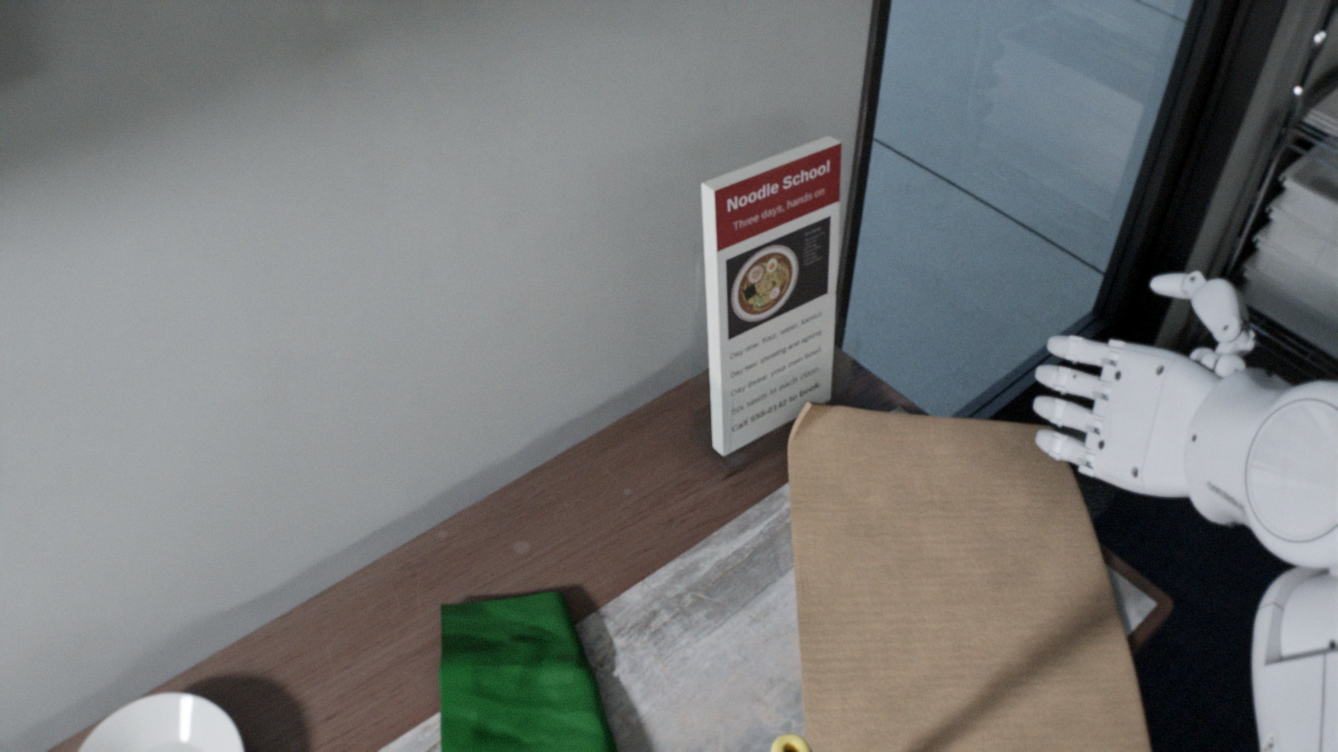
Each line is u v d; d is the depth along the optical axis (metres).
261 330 0.546
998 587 0.639
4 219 0.415
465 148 0.570
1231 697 1.422
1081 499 0.693
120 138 0.433
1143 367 0.526
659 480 0.711
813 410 0.716
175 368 0.521
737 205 0.604
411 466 0.689
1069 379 0.602
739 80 0.685
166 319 0.501
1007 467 0.712
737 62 0.674
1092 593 0.633
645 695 0.592
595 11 0.573
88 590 0.559
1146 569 1.596
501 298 0.657
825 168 0.630
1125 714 0.574
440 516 0.739
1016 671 0.594
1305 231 1.608
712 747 0.568
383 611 0.633
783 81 0.715
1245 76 1.399
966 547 0.662
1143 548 1.627
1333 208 1.548
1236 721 1.393
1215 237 1.706
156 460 0.544
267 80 0.466
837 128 0.789
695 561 0.661
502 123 0.577
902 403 0.763
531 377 0.720
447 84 0.537
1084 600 0.629
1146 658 1.477
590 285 0.706
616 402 0.803
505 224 0.623
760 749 0.567
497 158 0.590
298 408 0.595
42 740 0.594
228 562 0.624
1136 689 0.585
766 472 0.716
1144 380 0.523
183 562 0.598
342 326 0.583
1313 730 0.342
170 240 0.479
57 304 0.455
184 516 0.580
